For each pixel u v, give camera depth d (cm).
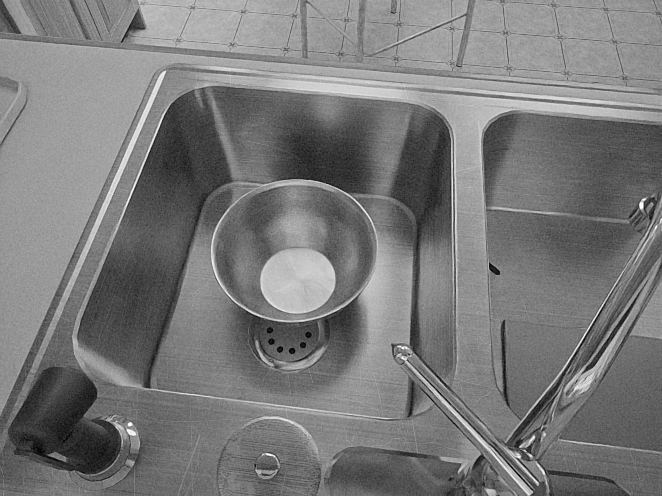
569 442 43.3
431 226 66.5
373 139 70.8
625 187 72.6
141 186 59.1
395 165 74.3
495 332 68.4
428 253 66.0
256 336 67.7
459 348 47.5
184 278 72.2
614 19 223.9
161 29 217.5
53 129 62.0
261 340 67.4
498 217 78.3
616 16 225.1
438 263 59.2
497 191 76.2
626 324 31.5
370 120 68.2
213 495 40.8
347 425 43.8
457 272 51.8
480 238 54.0
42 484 41.1
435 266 60.6
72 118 63.0
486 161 70.1
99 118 63.1
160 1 228.0
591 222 78.0
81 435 35.9
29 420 31.7
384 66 68.6
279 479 41.2
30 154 59.9
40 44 70.4
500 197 77.3
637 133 64.8
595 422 61.2
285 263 73.3
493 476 32.4
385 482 40.3
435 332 55.8
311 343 67.3
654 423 61.2
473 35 217.2
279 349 66.8
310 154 74.6
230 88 66.6
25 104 64.2
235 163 77.9
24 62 68.4
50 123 62.5
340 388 64.2
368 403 63.3
